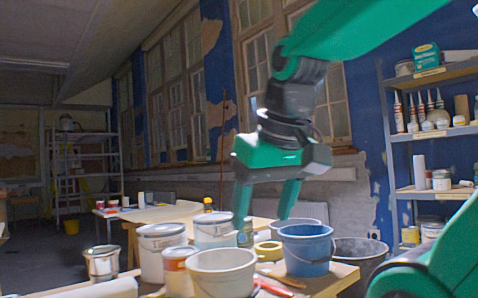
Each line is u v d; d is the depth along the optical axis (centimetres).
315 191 283.8
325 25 24.8
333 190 267.6
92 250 83.4
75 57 473.2
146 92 661.0
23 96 757.8
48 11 325.1
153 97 656.8
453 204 188.0
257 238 147.1
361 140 244.3
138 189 688.7
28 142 777.1
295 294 71.0
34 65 482.8
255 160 32.3
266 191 338.9
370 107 236.9
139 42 627.3
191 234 165.3
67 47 431.2
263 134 34.0
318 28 25.5
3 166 732.1
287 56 29.9
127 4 362.6
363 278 96.6
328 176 265.9
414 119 199.3
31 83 744.0
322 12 24.9
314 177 278.4
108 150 901.0
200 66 485.8
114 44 520.6
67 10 329.9
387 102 225.2
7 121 747.2
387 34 25.0
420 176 174.4
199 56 484.6
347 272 81.4
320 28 25.3
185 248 82.3
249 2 380.0
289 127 31.9
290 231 94.0
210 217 105.9
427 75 164.2
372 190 237.4
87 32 392.3
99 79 782.0
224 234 98.0
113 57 621.1
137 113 679.9
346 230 257.4
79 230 573.8
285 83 31.6
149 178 617.1
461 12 177.5
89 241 473.0
